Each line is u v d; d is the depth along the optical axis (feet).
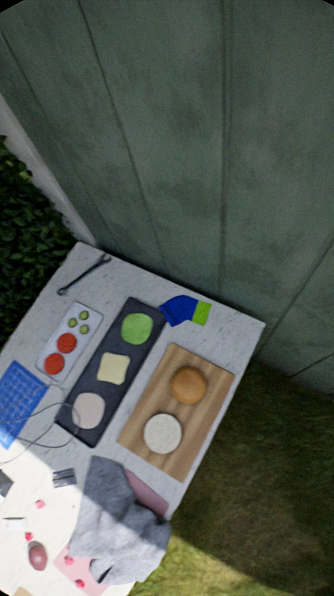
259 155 1.341
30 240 3.068
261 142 1.271
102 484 2.507
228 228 1.995
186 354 2.856
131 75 1.268
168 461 2.515
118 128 1.648
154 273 3.599
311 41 0.803
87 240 3.577
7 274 3.050
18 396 2.969
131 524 2.233
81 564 2.290
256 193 1.574
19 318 3.462
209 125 1.328
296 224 1.624
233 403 4.891
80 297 3.324
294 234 1.707
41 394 2.946
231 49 0.967
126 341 3.020
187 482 2.474
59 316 3.268
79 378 2.926
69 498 2.537
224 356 2.850
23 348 3.180
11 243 3.057
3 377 3.073
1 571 2.304
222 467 4.552
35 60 1.419
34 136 2.145
